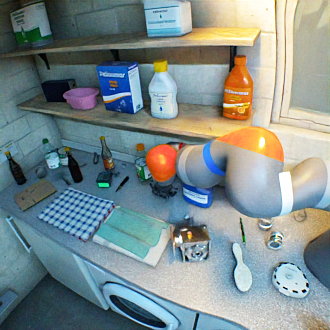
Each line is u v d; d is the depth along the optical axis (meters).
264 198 0.520
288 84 0.840
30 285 1.705
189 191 1.074
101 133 1.491
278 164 0.526
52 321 1.472
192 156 0.705
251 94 0.802
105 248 0.983
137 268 0.888
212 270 0.832
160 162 0.854
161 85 0.888
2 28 1.221
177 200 1.147
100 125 1.455
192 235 0.839
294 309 0.650
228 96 0.840
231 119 0.874
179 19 0.720
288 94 0.859
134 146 1.393
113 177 1.368
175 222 1.041
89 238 1.037
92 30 1.120
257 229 0.941
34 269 1.732
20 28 1.115
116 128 1.393
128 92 0.991
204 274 0.825
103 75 1.022
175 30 0.741
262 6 0.700
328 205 0.509
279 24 0.734
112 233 0.998
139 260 0.907
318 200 0.506
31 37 1.108
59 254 1.255
